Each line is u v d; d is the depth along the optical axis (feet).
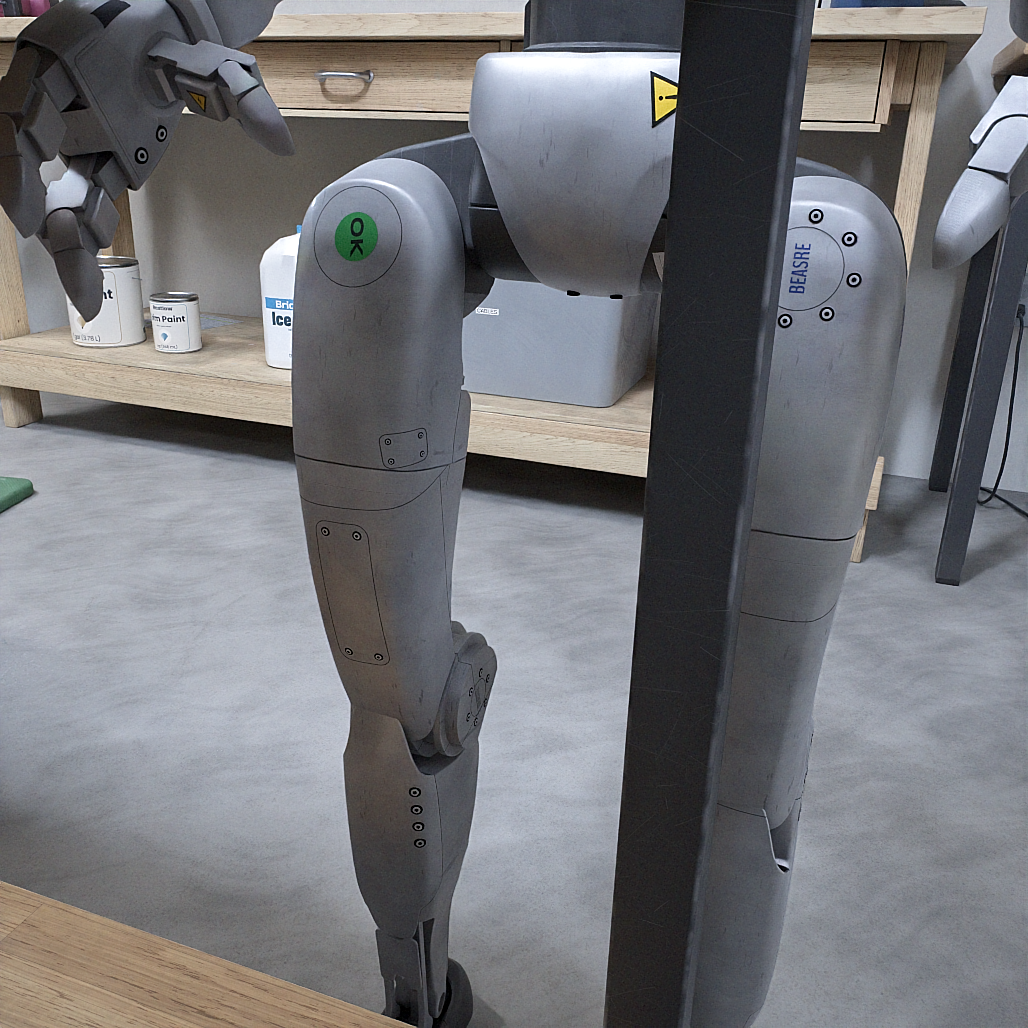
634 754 1.432
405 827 2.228
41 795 3.686
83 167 1.624
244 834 3.515
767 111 1.089
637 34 1.564
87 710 4.218
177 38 1.645
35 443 7.586
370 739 2.157
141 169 1.683
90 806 3.635
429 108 5.736
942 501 6.900
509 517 6.411
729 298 1.170
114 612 5.052
